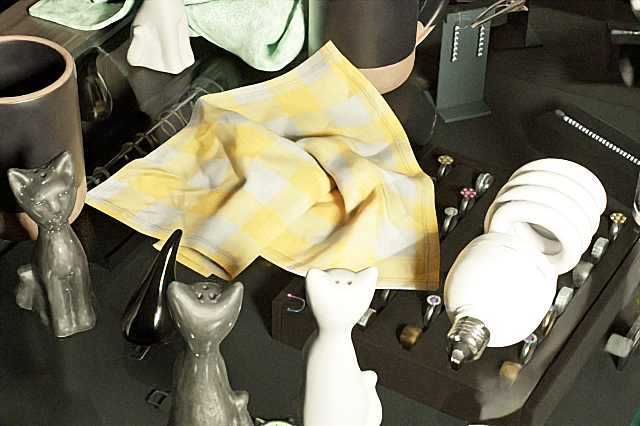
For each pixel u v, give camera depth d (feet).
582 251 2.899
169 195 3.128
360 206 3.028
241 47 3.533
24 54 2.972
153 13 3.464
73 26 3.709
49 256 2.669
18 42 2.956
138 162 3.211
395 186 3.092
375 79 3.425
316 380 2.482
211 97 3.408
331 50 3.394
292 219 3.021
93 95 3.323
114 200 3.114
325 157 3.110
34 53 2.966
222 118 3.239
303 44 3.555
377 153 3.270
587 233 2.857
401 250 2.995
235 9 3.506
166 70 3.542
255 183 3.033
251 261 2.932
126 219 3.061
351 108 3.417
